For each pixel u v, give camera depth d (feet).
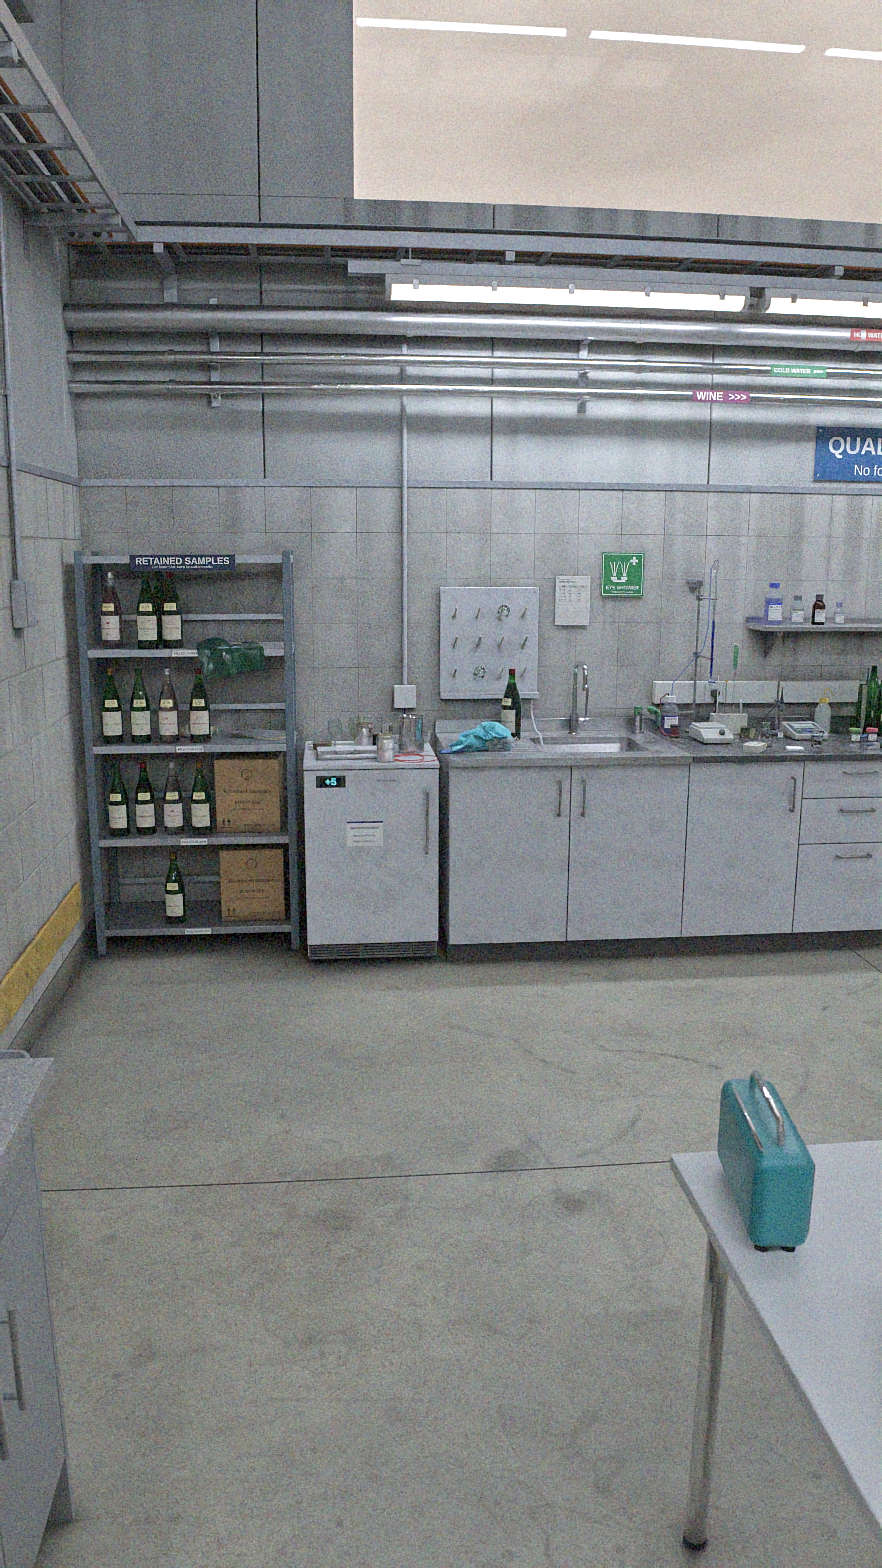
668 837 15.295
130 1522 6.369
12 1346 4.953
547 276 14.558
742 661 17.127
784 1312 4.673
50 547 14.003
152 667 16.246
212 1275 8.706
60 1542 6.213
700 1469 6.086
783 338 15.724
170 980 14.846
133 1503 6.507
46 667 13.753
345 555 16.201
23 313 12.740
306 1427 7.144
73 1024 13.411
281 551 16.098
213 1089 11.810
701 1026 13.452
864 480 16.720
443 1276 8.724
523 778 14.917
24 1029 12.459
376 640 16.498
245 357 15.118
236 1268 8.799
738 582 16.869
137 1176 10.112
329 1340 7.979
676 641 16.958
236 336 15.433
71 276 15.050
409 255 14.414
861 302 14.956
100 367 15.333
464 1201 9.766
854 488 16.740
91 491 15.659
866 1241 5.164
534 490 16.284
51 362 14.068
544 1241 9.184
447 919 15.439
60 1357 7.746
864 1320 4.612
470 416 15.978
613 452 16.285
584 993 14.479
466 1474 6.767
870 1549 6.175
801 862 15.573
